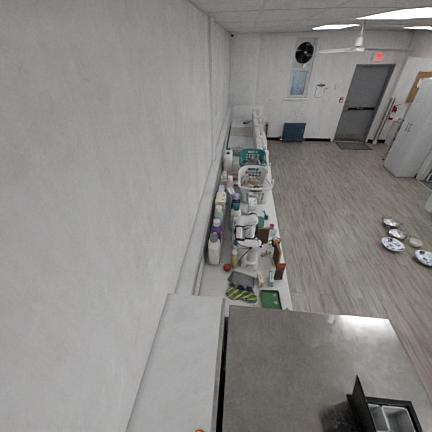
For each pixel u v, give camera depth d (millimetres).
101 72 608
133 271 873
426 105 4459
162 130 1112
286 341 1127
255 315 1238
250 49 5649
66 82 489
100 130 618
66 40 483
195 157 1993
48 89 445
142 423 891
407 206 4333
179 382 997
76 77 518
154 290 1121
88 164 577
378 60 5805
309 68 6135
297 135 7151
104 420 718
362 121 6836
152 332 1122
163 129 1126
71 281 538
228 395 958
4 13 347
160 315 1237
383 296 2818
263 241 2143
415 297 2801
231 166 3295
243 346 1112
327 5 1747
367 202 4463
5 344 387
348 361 1052
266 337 1144
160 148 1099
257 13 2117
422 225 3883
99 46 594
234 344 1120
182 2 1329
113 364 756
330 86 6305
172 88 1232
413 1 1455
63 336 522
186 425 885
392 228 3771
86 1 535
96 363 658
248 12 2036
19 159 394
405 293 2847
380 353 1077
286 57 6010
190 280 1585
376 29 5284
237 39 5554
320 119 6857
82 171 556
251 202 2363
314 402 935
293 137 7099
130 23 746
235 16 2302
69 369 547
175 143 1350
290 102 6662
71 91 505
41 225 446
